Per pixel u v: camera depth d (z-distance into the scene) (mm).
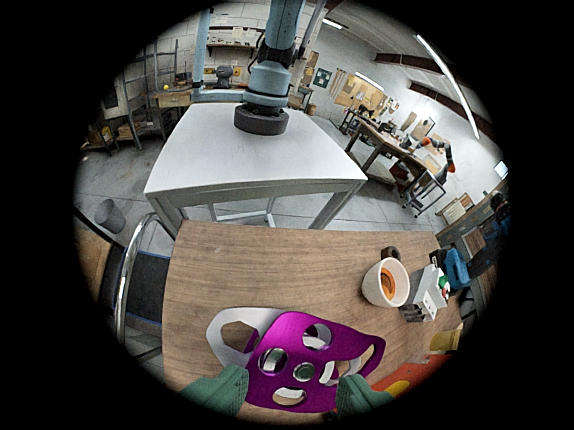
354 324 129
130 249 184
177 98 922
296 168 284
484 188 1641
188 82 990
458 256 169
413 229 2024
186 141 247
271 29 132
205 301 108
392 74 2823
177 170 196
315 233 196
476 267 119
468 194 2153
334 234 204
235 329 101
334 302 143
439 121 2771
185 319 90
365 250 202
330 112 4217
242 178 226
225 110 398
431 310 109
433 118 2968
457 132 2231
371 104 3866
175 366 55
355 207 1835
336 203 435
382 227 1769
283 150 314
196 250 135
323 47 2423
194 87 216
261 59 210
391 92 3390
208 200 229
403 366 87
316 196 1732
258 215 1189
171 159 206
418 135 3737
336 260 179
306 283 150
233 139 291
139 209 944
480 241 195
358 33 1646
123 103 723
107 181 895
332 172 316
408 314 137
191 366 62
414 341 116
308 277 155
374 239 221
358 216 1745
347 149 2423
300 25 804
